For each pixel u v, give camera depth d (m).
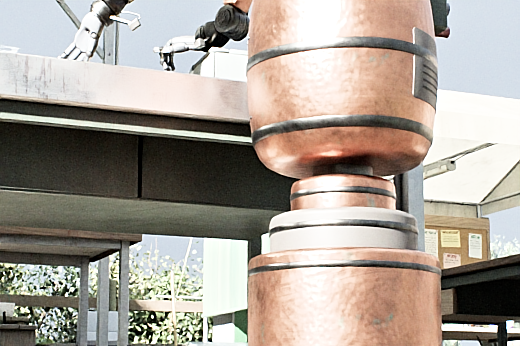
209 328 17.238
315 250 2.207
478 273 5.121
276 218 2.342
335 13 2.277
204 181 2.859
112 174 2.768
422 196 2.809
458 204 11.457
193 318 17.138
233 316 9.812
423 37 2.332
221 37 2.914
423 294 2.242
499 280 5.433
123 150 2.788
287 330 2.210
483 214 11.566
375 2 2.281
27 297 9.900
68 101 2.565
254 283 2.309
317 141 2.273
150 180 2.803
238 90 2.731
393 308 2.192
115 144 2.782
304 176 2.489
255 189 2.910
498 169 11.059
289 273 2.224
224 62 2.864
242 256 9.423
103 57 5.491
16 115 2.541
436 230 11.135
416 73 2.300
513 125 8.245
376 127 2.254
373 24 2.270
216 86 2.710
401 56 2.281
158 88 2.652
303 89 2.278
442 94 9.470
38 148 2.706
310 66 2.276
